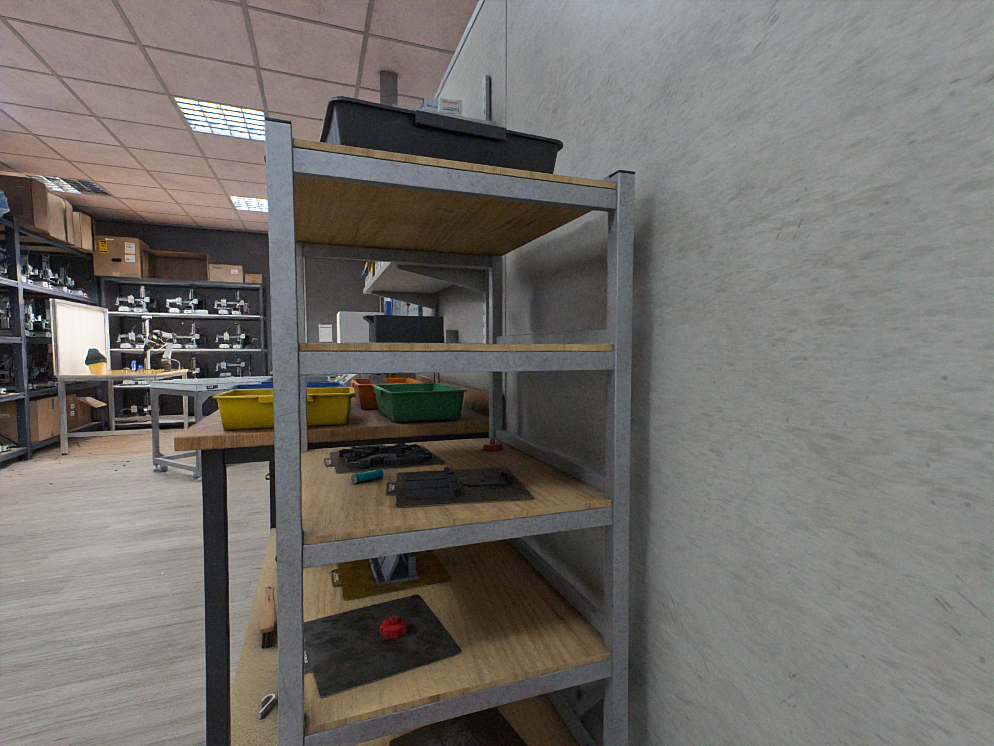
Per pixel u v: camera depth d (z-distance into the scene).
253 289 7.556
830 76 0.459
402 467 0.861
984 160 0.358
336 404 1.128
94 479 4.221
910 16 0.401
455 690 0.618
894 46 0.411
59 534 2.985
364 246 1.022
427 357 0.583
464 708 0.623
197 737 1.427
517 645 0.708
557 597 0.843
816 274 0.472
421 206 0.736
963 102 0.369
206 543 1.062
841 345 0.451
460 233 0.905
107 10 2.699
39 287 5.242
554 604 0.820
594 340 0.734
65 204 5.593
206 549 1.062
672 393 0.661
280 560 0.537
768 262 0.520
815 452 0.476
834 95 0.455
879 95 0.421
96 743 1.417
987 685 0.364
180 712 1.524
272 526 2.571
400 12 2.662
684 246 0.635
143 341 6.717
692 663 0.639
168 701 1.572
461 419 1.243
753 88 0.536
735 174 0.558
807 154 0.479
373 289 1.762
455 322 1.666
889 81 0.414
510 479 0.751
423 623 0.761
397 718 0.594
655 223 0.687
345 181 0.553
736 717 0.575
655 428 0.695
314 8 2.641
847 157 0.445
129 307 6.687
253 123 3.994
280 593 0.538
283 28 2.806
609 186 0.654
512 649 0.699
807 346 0.481
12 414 5.172
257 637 1.604
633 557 0.751
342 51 3.006
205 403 7.540
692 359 0.625
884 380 0.419
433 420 1.205
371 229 0.877
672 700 0.677
